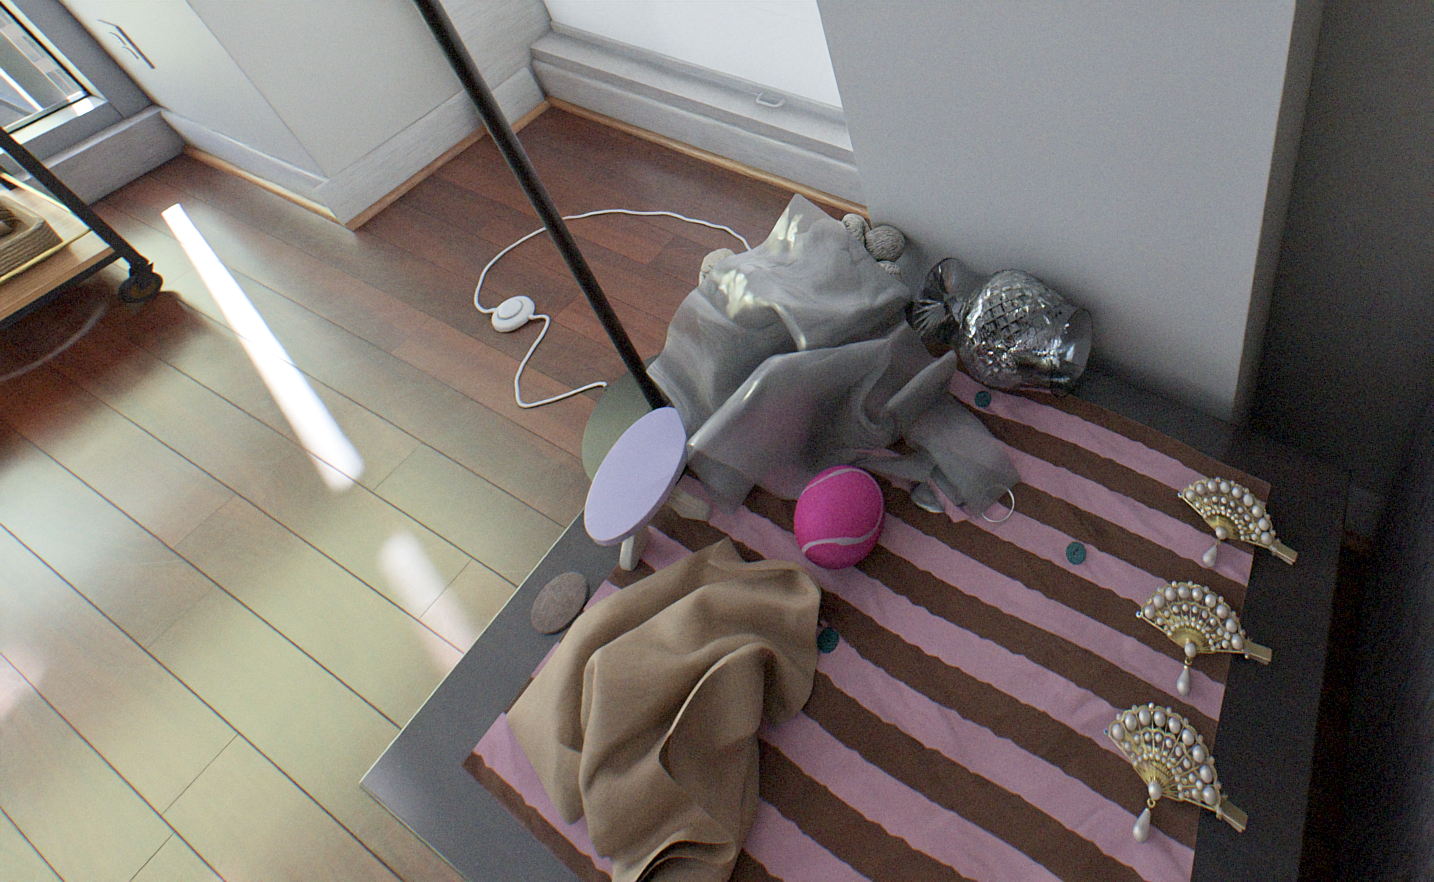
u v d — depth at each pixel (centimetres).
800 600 58.2
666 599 60.7
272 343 159.3
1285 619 59.4
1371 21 76.4
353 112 178.8
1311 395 110.0
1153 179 63.0
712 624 57.9
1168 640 58.7
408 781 55.4
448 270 170.6
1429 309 92.8
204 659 119.0
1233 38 52.9
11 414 151.4
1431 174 82.8
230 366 155.9
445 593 123.1
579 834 52.7
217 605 124.2
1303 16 56.0
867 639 59.6
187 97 186.6
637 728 51.8
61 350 161.4
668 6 181.4
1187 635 58.2
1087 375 75.1
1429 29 74.4
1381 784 76.4
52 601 126.4
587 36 201.6
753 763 54.2
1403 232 88.4
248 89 165.1
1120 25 56.2
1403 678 75.3
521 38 203.0
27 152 150.2
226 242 180.5
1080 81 60.6
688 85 189.5
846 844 51.5
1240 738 54.4
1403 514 92.3
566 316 160.1
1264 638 58.6
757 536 65.6
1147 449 69.4
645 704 52.0
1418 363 98.2
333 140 176.4
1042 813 52.0
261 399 150.1
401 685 114.7
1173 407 72.3
